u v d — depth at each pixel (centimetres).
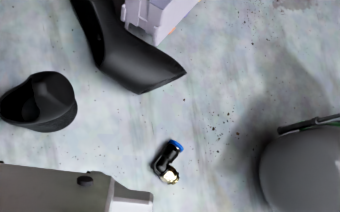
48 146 52.2
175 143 56.0
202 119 59.3
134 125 56.1
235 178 59.7
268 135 62.3
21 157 51.0
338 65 68.3
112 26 53.1
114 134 55.1
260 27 64.4
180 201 56.7
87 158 53.6
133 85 53.5
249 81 62.5
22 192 22.4
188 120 58.6
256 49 63.6
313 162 52.8
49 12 54.4
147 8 52.2
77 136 53.5
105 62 52.5
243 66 62.5
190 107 59.0
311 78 66.2
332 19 69.1
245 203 59.7
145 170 55.7
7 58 52.0
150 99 57.3
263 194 58.6
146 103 57.0
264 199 60.8
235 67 62.1
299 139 54.0
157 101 57.5
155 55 54.1
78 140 53.5
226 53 61.9
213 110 60.0
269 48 64.4
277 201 56.2
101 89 55.3
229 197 59.1
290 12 66.6
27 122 45.2
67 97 43.3
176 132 57.8
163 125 57.4
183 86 59.0
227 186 59.2
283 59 64.9
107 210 22.1
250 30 63.7
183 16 57.2
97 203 22.3
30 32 53.3
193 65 59.9
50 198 22.2
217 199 58.4
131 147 55.6
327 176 52.3
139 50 53.4
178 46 59.6
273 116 63.0
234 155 60.1
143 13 53.0
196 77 59.8
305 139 53.6
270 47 64.5
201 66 60.3
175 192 56.7
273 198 56.5
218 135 59.8
